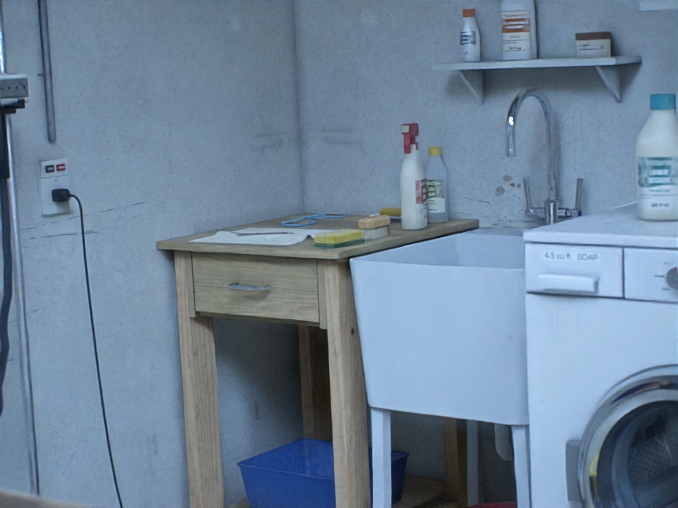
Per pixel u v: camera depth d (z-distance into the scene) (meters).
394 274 3.422
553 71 3.789
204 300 3.811
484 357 3.321
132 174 3.773
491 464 4.057
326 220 4.107
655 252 2.907
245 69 4.090
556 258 3.035
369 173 4.165
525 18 3.718
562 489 3.105
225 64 4.026
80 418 3.670
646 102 3.653
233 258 3.735
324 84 4.214
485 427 4.053
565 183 3.812
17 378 3.510
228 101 4.042
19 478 3.527
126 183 3.758
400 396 3.479
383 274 3.440
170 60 3.862
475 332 3.323
